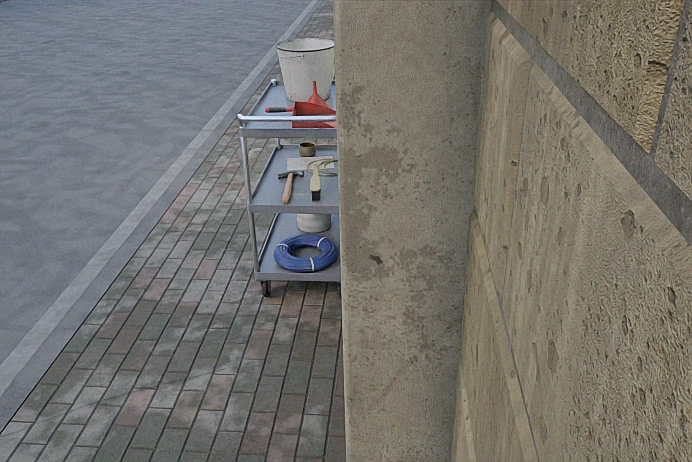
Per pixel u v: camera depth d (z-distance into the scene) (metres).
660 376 0.186
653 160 0.206
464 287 0.695
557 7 0.314
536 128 0.360
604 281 0.237
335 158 3.213
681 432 0.171
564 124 0.299
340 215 0.683
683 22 0.186
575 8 0.282
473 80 0.597
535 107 0.364
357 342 0.760
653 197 0.206
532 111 0.372
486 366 0.524
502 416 0.445
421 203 0.663
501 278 0.480
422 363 0.767
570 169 0.287
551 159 0.323
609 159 0.244
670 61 0.195
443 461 0.845
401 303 0.727
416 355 0.762
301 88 2.864
